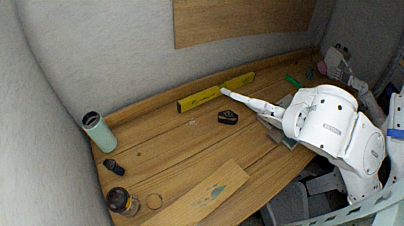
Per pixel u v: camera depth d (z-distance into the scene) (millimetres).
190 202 439
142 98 645
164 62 580
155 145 591
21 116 190
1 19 92
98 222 342
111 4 327
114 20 368
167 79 648
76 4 265
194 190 462
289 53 955
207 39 584
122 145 584
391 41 497
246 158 570
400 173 156
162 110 693
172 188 499
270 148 596
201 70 712
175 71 640
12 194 107
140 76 566
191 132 631
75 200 293
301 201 803
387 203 71
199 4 453
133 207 404
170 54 568
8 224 71
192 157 568
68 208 246
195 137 618
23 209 117
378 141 146
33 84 258
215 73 748
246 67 818
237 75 828
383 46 592
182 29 499
